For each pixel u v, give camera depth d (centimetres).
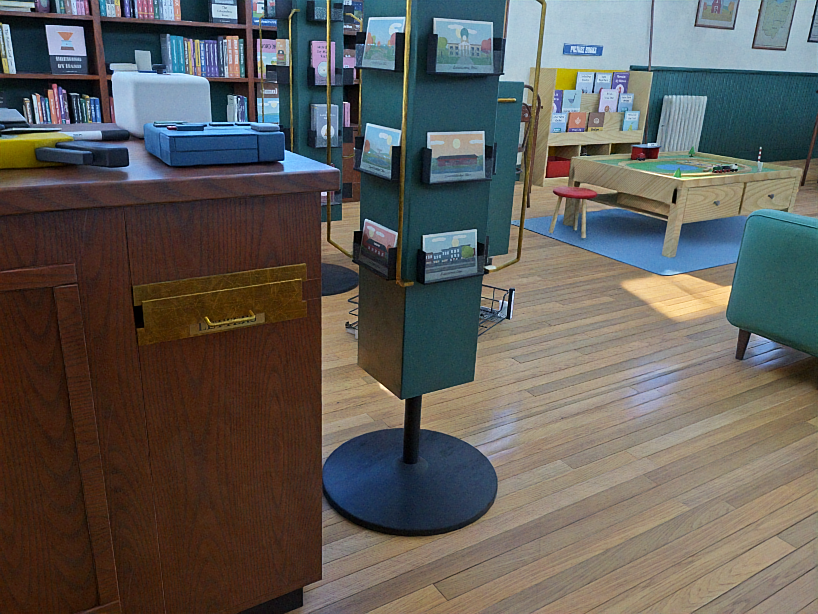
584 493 186.0
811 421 229.6
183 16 442.0
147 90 125.4
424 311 158.4
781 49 787.3
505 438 210.9
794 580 158.2
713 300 342.3
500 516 175.2
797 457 207.9
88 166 100.1
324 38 296.6
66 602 109.4
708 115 756.1
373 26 146.4
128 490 109.0
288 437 122.3
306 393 121.3
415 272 153.4
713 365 268.6
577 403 234.2
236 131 107.4
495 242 349.5
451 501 175.4
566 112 622.0
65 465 102.2
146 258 98.9
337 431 210.4
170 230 99.5
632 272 381.2
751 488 191.7
